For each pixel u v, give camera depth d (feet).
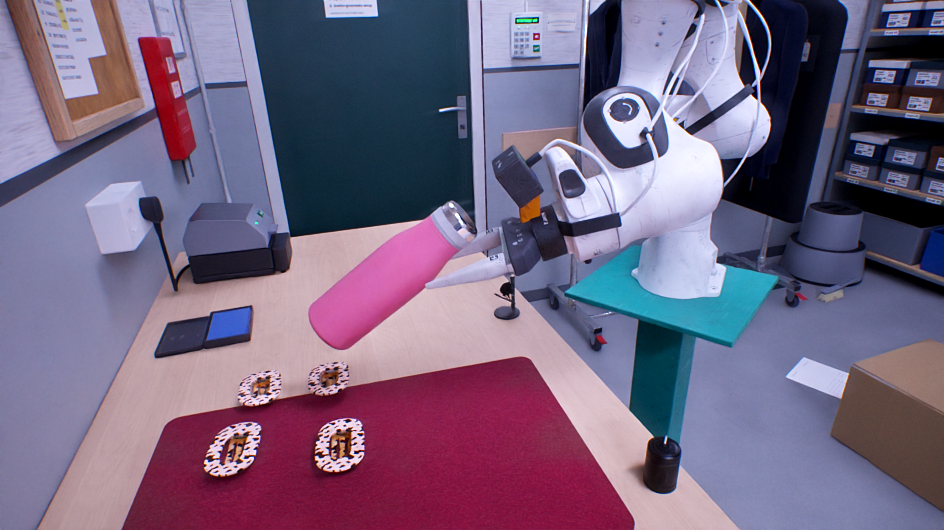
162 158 4.172
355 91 7.492
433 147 8.146
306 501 1.861
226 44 6.669
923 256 9.307
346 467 1.932
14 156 2.059
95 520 1.831
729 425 6.441
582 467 1.965
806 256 9.827
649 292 3.630
